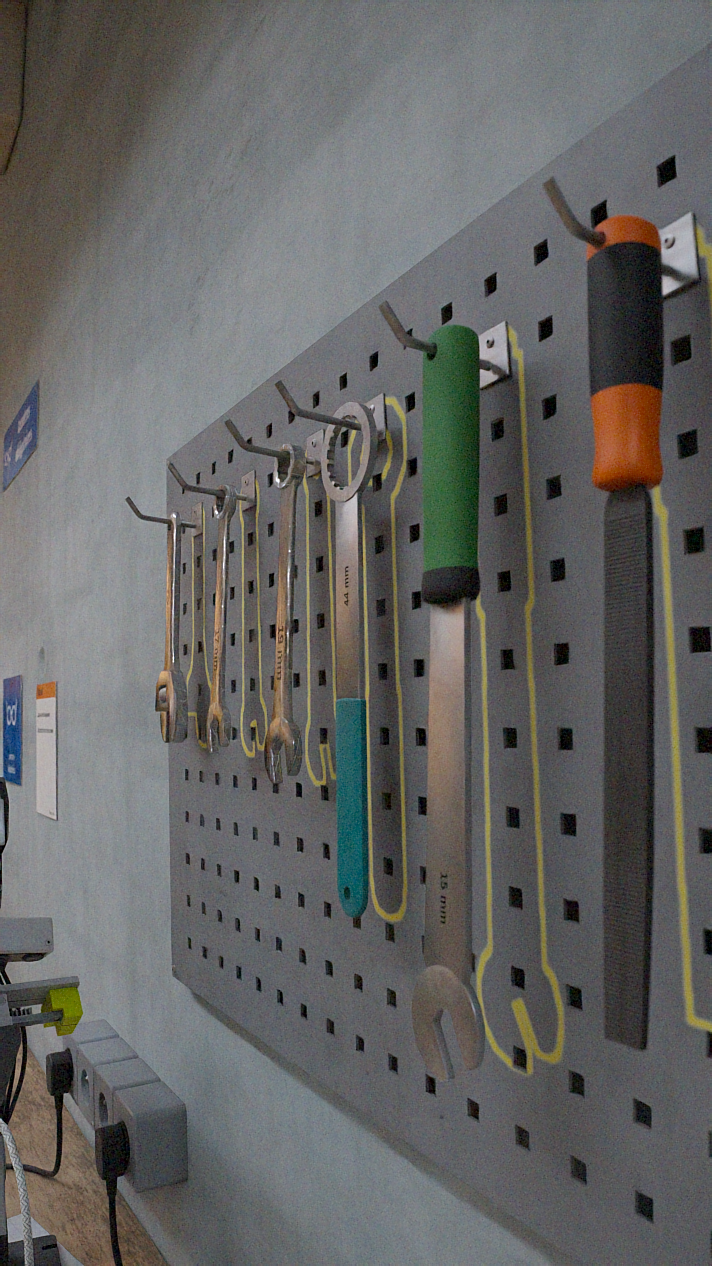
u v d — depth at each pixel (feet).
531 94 1.495
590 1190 1.253
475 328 1.531
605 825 1.053
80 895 4.069
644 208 1.207
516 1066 1.402
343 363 1.928
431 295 1.646
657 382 1.063
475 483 1.375
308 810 2.026
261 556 2.274
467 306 1.551
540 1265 1.415
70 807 4.258
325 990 1.942
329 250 2.113
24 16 6.138
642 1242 1.166
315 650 2.012
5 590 6.003
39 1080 4.571
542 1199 1.337
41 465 5.035
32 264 5.501
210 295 2.788
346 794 1.703
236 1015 2.360
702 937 1.106
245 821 2.328
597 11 1.360
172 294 3.111
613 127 1.257
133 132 3.616
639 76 1.286
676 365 1.159
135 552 3.411
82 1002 4.025
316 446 2.014
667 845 1.158
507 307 1.458
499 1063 1.435
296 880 2.071
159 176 3.287
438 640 1.405
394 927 1.712
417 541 1.672
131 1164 2.782
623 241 1.072
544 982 1.350
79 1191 3.453
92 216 4.176
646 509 1.046
